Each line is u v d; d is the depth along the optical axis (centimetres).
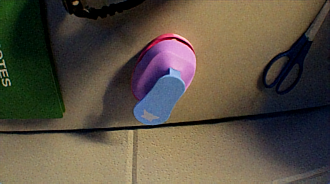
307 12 21.3
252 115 29.5
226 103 26.7
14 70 21.7
